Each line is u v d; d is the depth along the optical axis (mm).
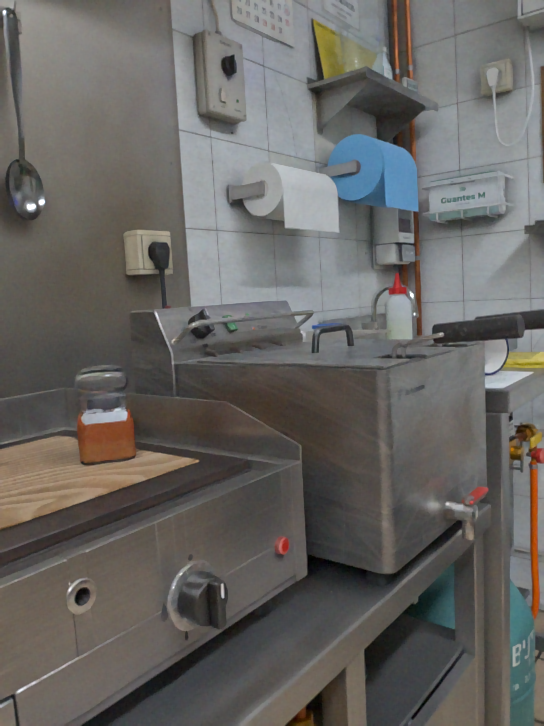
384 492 624
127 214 1150
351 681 610
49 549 458
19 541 449
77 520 487
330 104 1622
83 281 1078
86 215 1079
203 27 1301
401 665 869
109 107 1112
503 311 1838
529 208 1756
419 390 669
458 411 761
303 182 1359
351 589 663
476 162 1835
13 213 972
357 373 626
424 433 683
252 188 1329
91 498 537
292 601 644
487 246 1845
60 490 560
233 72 1289
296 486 619
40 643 396
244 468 639
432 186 1839
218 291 1356
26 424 831
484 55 1781
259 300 1468
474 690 897
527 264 1778
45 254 1018
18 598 384
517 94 1737
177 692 503
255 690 500
